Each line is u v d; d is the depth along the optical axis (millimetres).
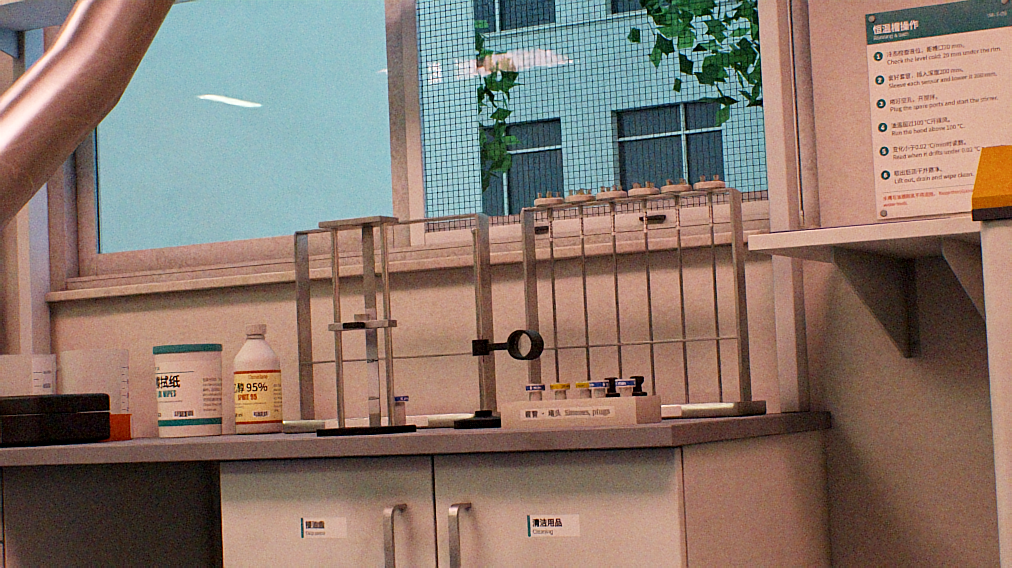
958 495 2504
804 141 2674
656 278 2727
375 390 2396
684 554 2097
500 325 2847
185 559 2955
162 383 2909
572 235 2844
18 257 3229
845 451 2582
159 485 2910
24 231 3224
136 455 2417
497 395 2845
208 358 2915
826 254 2388
